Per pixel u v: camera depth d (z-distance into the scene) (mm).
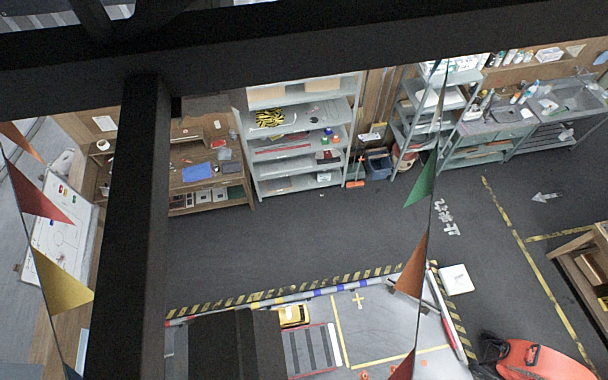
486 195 4030
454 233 3768
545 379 2405
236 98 924
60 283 749
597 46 3504
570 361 2423
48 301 674
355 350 3141
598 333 3201
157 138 363
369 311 3327
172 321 3223
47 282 706
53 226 2464
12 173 810
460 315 3299
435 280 3486
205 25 411
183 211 3739
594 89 3831
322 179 3965
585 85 3638
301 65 443
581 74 3842
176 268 3580
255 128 3030
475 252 3646
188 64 408
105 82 407
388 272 3536
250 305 3296
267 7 431
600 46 3513
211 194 3854
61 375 2358
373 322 3272
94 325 256
